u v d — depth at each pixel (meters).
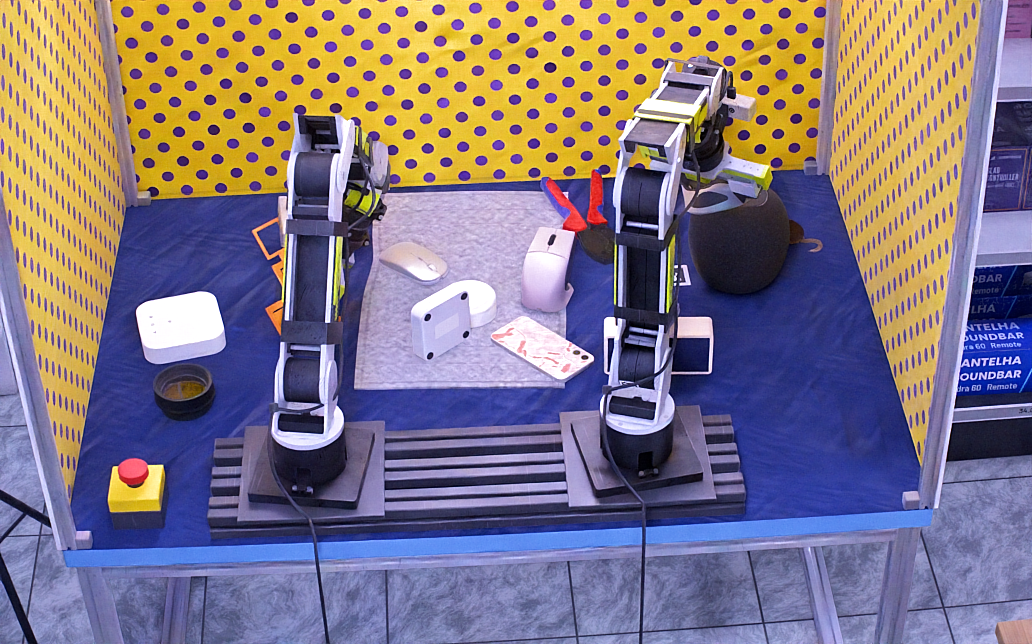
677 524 2.508
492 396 2.724
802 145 3.138
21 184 2.360
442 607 3.525
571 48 3.012
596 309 2.878
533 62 3.024
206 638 3.470
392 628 3.485
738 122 3.107
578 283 2.930
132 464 2.504
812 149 3.144
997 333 3.724
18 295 2.238
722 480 2.513
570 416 2.614
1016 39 3.467
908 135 2.564
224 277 2.964
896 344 2.706
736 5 2.978
